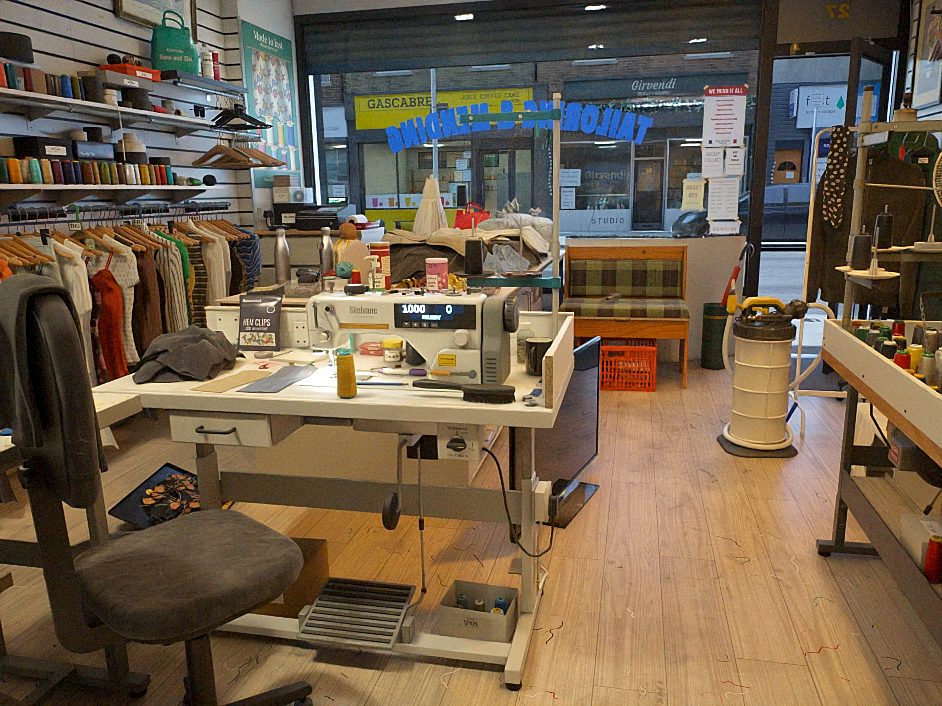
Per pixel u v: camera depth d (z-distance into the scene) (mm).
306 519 2862
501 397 1687
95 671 1890
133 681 1848
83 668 1903
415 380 1748
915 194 3445
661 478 3204
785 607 2202
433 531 2740
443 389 1812
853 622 2119
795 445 3583
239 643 2073
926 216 3496
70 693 1875
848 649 1996
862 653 1978
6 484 2834
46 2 3515
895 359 1832
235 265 4447
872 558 2482
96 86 3551
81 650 1378
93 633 1391
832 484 3105
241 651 2037
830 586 2313
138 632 1304
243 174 5202
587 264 5061
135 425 4092
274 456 3113
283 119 5627
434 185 5341
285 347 2359
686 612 2185
